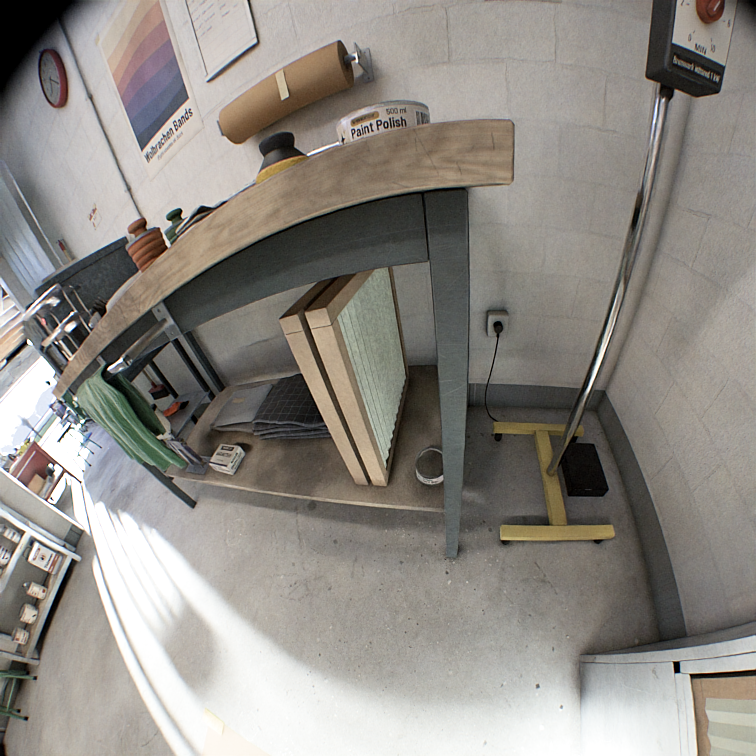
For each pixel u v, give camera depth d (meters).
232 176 0.532
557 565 0.737
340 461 0.814
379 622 0.727
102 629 0.678
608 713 0.357
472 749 0.473
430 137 0.100
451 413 0.341
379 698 0.589
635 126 0.292
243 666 0.651
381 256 0.207
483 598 0.726
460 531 0.871
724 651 0.151
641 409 0.728
